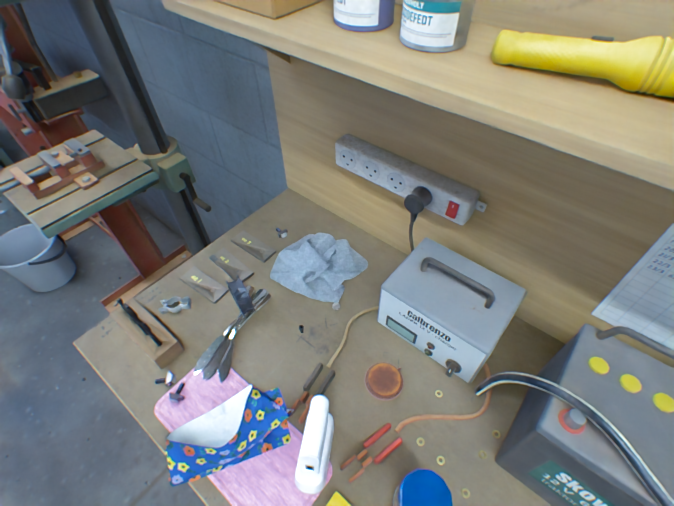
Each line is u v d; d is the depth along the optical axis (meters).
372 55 0.407
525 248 0.626
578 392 0.456
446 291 0.624
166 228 2.166
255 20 0.479
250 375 0.666
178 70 1.041
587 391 0.457
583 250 0.561
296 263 0.827
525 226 0.600
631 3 0.372
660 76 0.317
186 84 1.059
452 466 0.571
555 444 0.438
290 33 0.450
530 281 0.662
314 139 0.809
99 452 1.403
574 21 0.408
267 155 1.010
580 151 0.310
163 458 1.387
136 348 0.702
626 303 0.567
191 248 1.369
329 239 0.851
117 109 1.539
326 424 0.550
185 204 1.202
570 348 0.519
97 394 1.543
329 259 0.807
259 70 0.820
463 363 0.613
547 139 0.321
